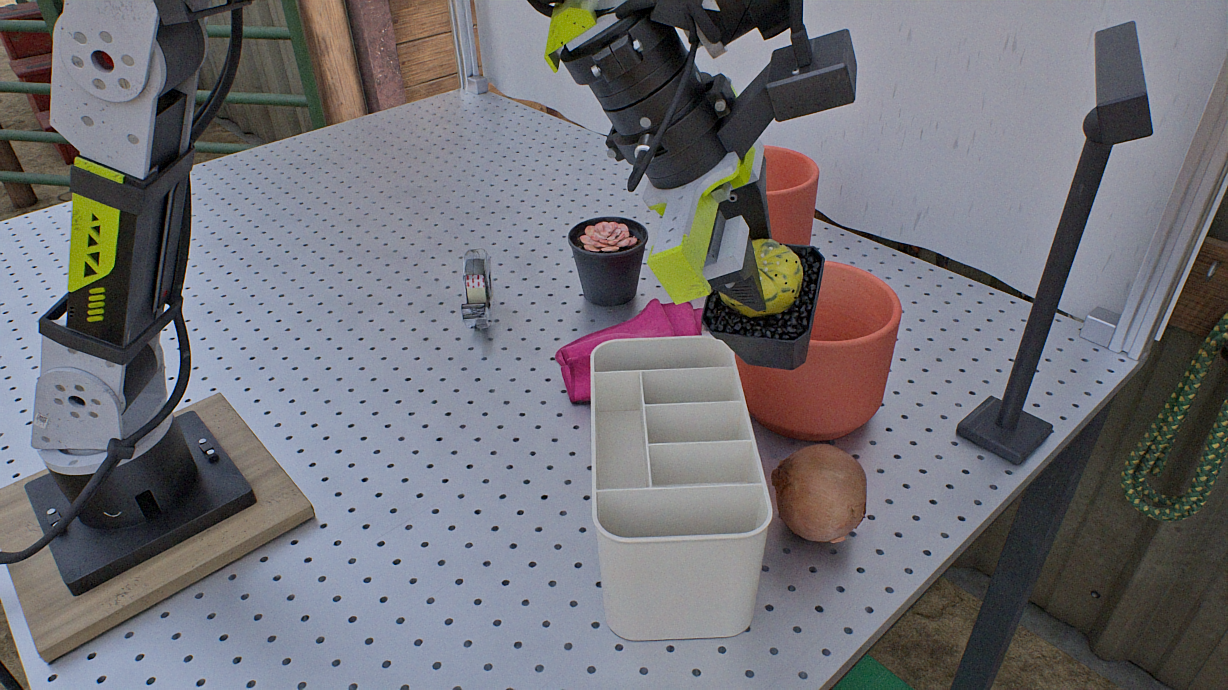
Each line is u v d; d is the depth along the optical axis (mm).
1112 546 1454
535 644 579
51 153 3841
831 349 661
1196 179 718
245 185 1242
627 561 526
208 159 3709
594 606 604
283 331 915
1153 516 1210
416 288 980
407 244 1070
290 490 689
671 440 639
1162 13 715
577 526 667
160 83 444
